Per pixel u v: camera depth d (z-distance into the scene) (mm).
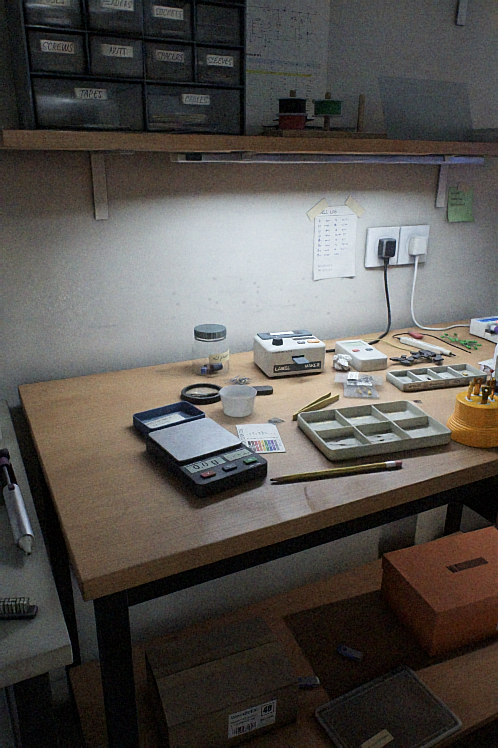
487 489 809
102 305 1043
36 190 937
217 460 714
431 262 1359
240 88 862
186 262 1089
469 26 1205
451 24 1185
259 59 1031
